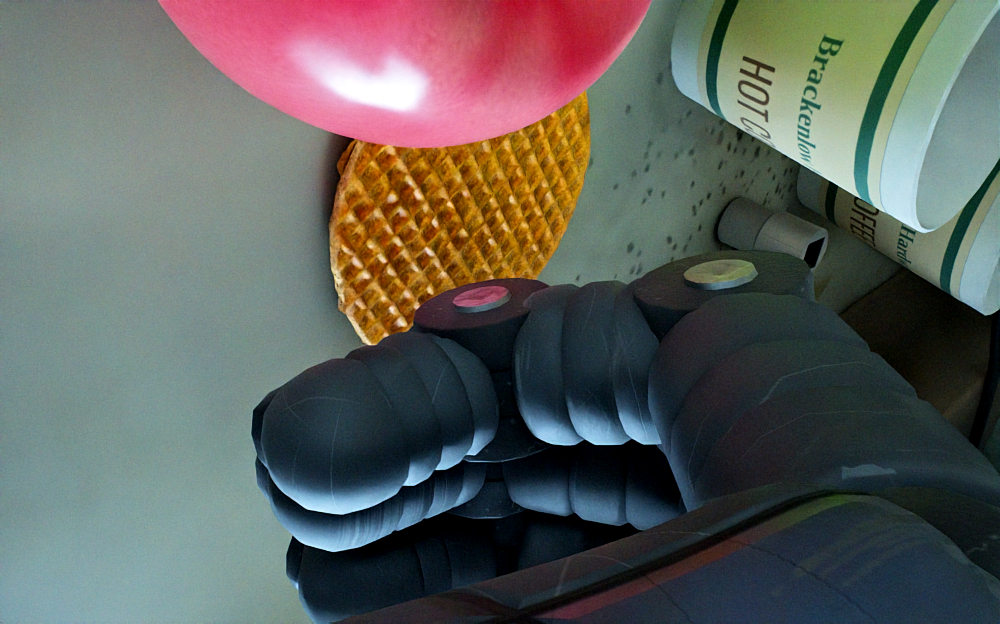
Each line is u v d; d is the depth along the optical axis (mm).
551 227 306
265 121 218
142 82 193
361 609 97
